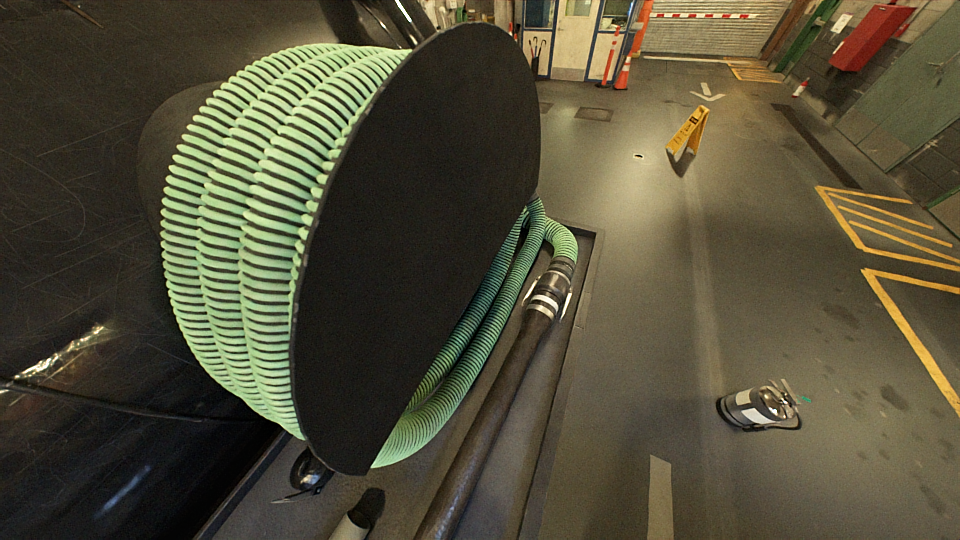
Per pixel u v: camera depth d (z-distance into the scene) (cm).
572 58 618.9
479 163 33.7
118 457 38.2
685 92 571.8
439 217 28.5
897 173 316.8
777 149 381.4
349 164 16.3
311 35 59.4
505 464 56.4
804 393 161.5
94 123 35.6
